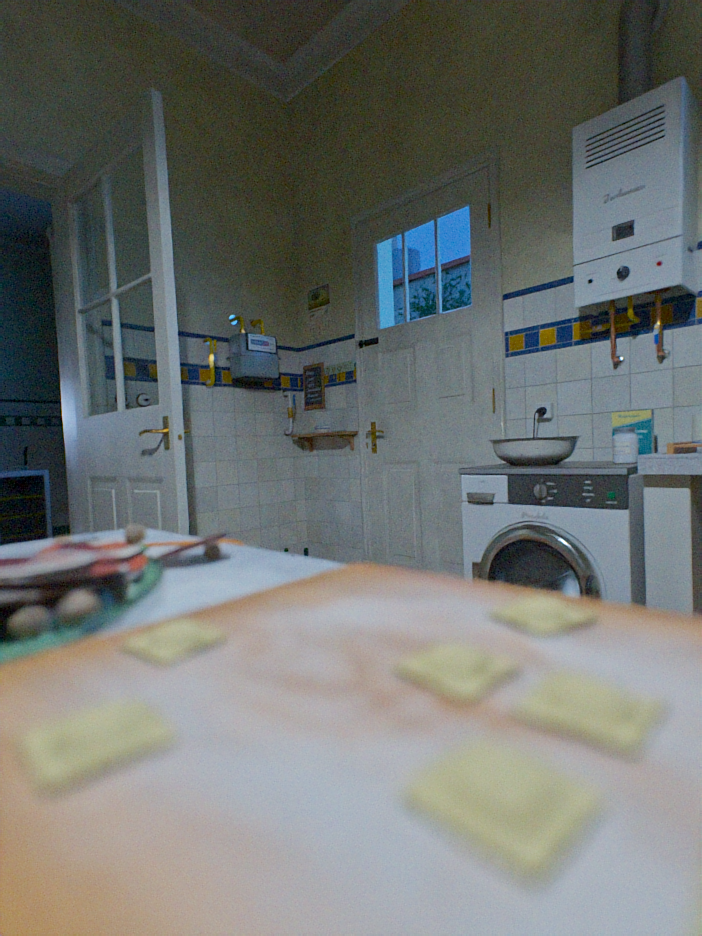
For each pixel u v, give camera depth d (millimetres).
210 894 128
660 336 1980
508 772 150
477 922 117
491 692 221
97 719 190
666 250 1818
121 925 121
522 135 2396
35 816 159
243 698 225
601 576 1690
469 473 1993
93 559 406
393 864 133
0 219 5332
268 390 3392
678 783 161
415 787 157
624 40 1950
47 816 158
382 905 122
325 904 123
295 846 141
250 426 3292
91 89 2639
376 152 3002
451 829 142
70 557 408
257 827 149
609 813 149
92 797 166
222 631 310
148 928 120
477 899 123
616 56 2114
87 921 123
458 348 2696
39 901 129
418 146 2797
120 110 2738
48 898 130
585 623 291
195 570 564
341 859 136
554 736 187
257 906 124
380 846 139
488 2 2480
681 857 133
